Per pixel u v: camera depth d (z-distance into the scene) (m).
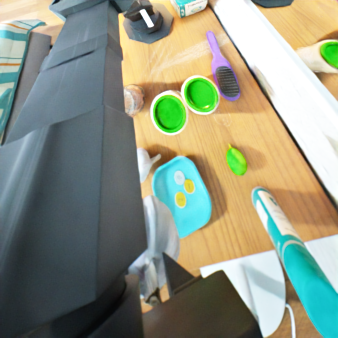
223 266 0.666
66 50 0.088
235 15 0.428
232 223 0.300
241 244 0.285
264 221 0.263
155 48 0.531
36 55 1.233
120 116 0.058
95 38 0.090
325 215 0.287
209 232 0.299
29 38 1.249
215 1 0.539
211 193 0.326
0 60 0.953
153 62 0.505
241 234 0.291
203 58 0.485
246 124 0.379
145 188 0.347
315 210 0.292
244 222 0.298
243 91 0.418
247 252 0.280
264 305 0.606
